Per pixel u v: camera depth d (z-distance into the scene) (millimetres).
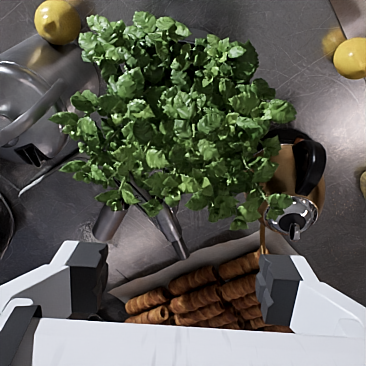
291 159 553
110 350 64
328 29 514
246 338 70
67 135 480
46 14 472
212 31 530
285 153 564
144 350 65
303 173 528
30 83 427
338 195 693
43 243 862
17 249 885
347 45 487
